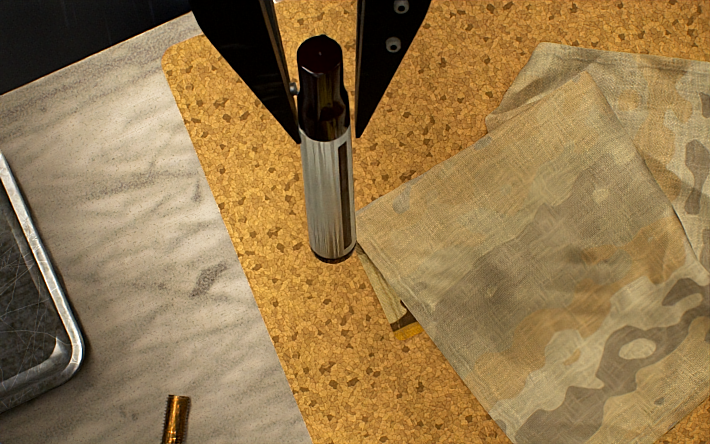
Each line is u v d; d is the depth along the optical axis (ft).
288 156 1.661
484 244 1.625
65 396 1.650
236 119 1.670
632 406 1.596
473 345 1.614
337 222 1.267
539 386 1.604
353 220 1.304
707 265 1.606
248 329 1.650
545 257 1.617
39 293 1.662
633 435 1.591
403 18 0.972
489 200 1.620
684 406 1.593
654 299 1.595
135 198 1.679
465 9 1.674
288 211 1.651
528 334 1.613
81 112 1.697
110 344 1.656
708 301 1.567
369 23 0.976
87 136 1.692
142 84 1.698
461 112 1.657
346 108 1.057
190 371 1.647
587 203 1.605
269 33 0.984
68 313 1.598
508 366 1.609
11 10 3.940
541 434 1.597
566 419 1.598
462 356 1.613
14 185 1.623
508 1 1.673
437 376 1.616
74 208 1.681
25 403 1.652
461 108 1.658
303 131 1.086
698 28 1.656
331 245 1.326
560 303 1.615
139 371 1.650
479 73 1.662
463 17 1.673
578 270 1.612
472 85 1.661
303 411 1.618
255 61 1.005
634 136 1.638
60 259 1.673
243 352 1.646
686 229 1.620
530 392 1.604
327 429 1.614
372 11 0.964
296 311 1.635
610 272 1.606
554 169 1.608
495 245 1.625
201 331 1.652
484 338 1.614
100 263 1.670
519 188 1.614
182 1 3.917
